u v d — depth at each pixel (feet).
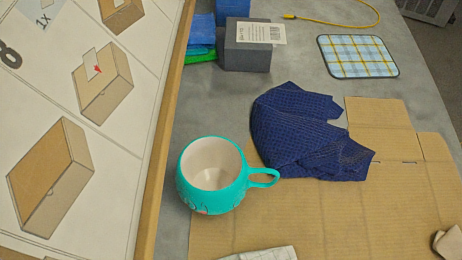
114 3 0.811
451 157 2.083
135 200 0.699
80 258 0.531
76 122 0.614
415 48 2.777
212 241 1.729
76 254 0.527
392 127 2.220
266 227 1.785
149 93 0.850
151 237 0.659
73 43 0.655
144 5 0.934
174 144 2.095
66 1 0.660
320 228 1.787
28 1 0.565
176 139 2.118
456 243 1.651
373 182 1.963
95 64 0.701
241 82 2.429
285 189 1.925
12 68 0.509
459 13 7.947
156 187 0.721
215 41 2.673
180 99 2.316
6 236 0.424
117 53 0.777
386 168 2.023
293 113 2.193
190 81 2.420
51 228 0.500
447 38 7.167
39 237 0.475
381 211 1.849
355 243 1.735
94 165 0.627
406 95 2.421
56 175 0.541
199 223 1.787
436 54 6.757
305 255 1.695
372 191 1.926
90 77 0.678
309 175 1.933
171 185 1.927
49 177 0.527
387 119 2.260
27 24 0.555
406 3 7.119
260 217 1.819
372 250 1.710
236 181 1.565
